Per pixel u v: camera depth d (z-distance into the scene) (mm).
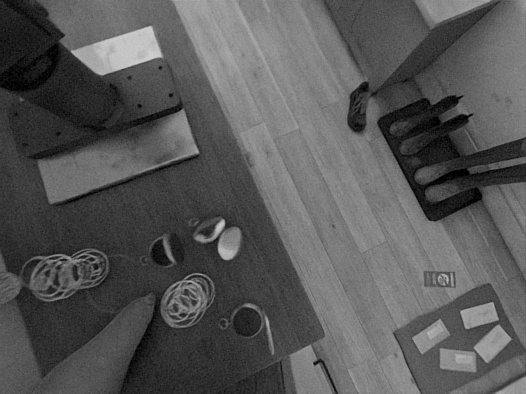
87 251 197
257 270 199
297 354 331
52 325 189
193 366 189
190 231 201
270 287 198
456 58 913
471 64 873
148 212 202
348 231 1024
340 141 1071
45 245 196
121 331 158
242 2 1140
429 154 1071
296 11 1143
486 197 1030
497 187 966
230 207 205
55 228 198
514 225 967
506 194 944
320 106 1089
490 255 1030
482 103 895
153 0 226
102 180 194
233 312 189
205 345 191
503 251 1034
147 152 198
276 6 1143
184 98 215
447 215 1013
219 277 197
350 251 1014
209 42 1110
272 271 199
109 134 197
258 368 190
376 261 1012
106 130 190
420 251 1023
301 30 1132
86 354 148
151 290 195
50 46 127
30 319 189
